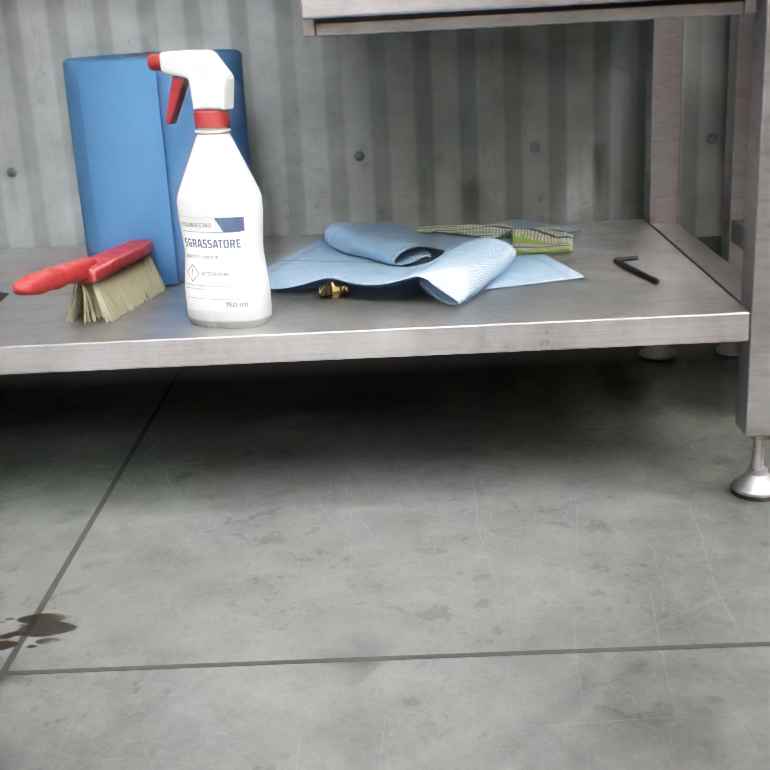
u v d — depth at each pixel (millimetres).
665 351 1677
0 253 1641
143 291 1320
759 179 1112
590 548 1127
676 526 1163
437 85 1647
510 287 1302
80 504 1290
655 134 1580
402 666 943
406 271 1375
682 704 875
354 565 1117
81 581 1114
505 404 1536
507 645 966
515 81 1643
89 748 859
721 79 1641
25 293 1106
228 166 1149
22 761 848
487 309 1215
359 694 908
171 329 1201
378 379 1665
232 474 1351
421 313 1213
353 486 1300
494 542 1149
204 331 1187
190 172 1160
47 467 1402
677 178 1598
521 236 1499
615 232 1568
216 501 1279
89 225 1423
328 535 1183
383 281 1338
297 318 1218
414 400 1570
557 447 1381
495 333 1163
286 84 1646
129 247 1315
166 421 1539
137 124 1335
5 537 1218
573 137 1661
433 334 1163
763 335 1159
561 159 1672
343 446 1419
